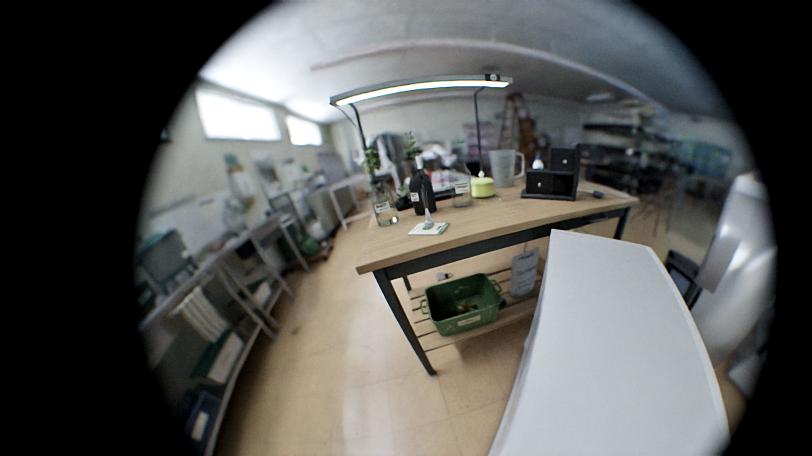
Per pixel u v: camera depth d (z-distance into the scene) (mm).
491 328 896
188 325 649
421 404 830
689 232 1712
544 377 217
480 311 824
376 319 1353
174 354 460
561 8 861
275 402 789
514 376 889
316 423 723
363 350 1132
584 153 2474
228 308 1124
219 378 594
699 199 3181
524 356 947
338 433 693
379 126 5283
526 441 158
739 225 226
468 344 1096
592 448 131
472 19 1268
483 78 465
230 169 1184
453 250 555
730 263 277
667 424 112
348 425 734
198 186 811
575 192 619
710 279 359
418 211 678
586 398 179
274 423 675
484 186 734
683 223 1958
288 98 1977
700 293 424
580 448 136
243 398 762
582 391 188
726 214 267
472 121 6053
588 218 657
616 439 128
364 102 3792
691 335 182
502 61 2552
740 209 211
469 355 1035
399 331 1239
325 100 2785
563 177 650
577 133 7248
